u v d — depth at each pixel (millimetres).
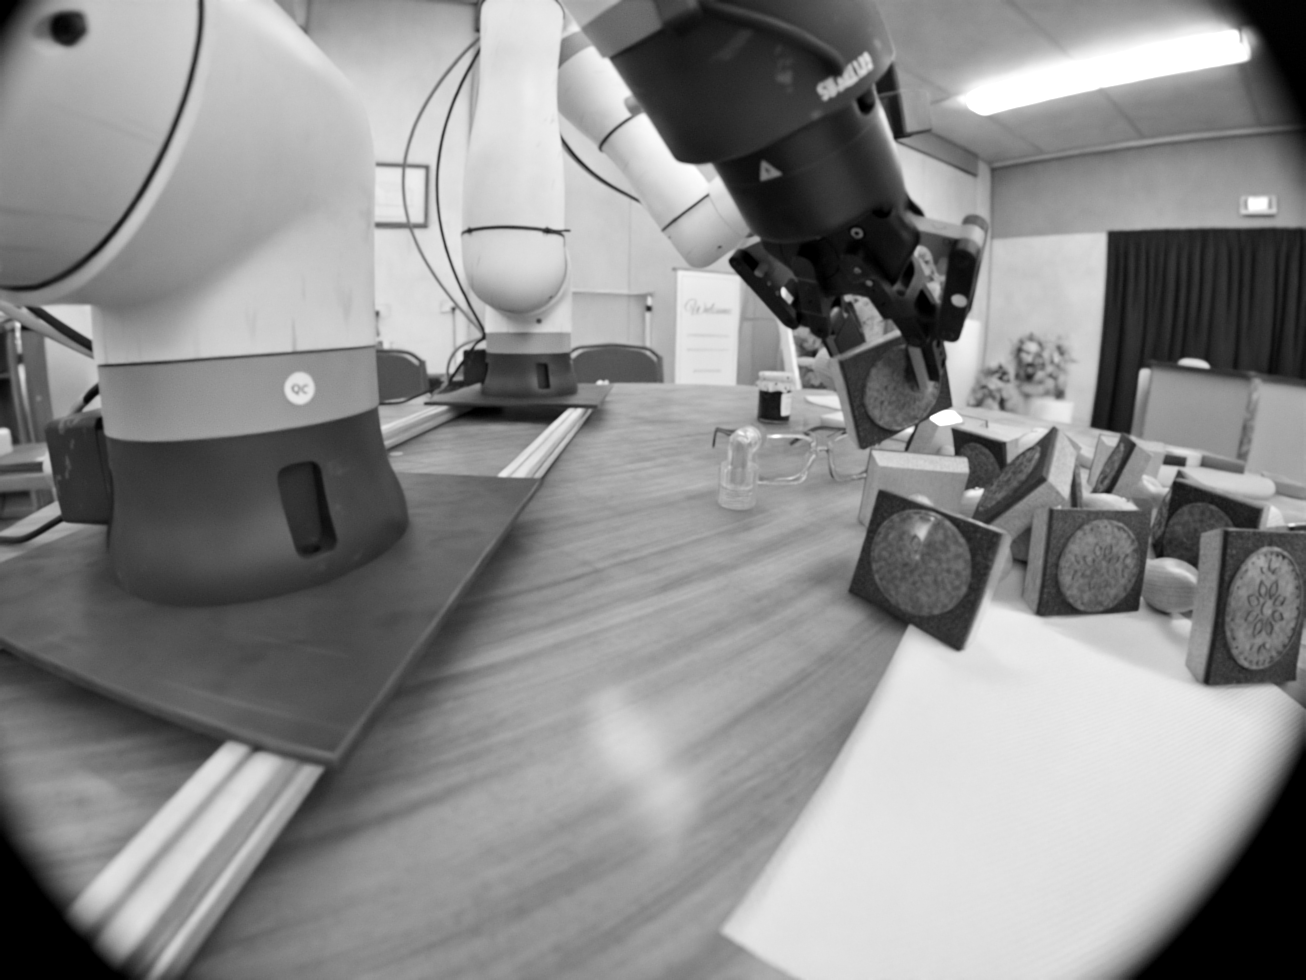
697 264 791
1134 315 4180
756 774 143
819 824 122
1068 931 75
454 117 3110
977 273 198
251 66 114
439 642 208
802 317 289
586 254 3654
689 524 355
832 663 199
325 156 171
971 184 5371
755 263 275
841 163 171
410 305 3255
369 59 2796
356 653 149
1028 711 156
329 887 95
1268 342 2953
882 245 205
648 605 247
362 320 218
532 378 742
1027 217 5232
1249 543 143
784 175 178
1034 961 71
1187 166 3442
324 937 81
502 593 253
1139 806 103
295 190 161
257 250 161
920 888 97
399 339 3267
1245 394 785
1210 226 3365
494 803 130
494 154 521
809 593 259
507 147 520
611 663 201
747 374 4435
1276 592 134
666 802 133
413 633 164
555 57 541
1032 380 3350
